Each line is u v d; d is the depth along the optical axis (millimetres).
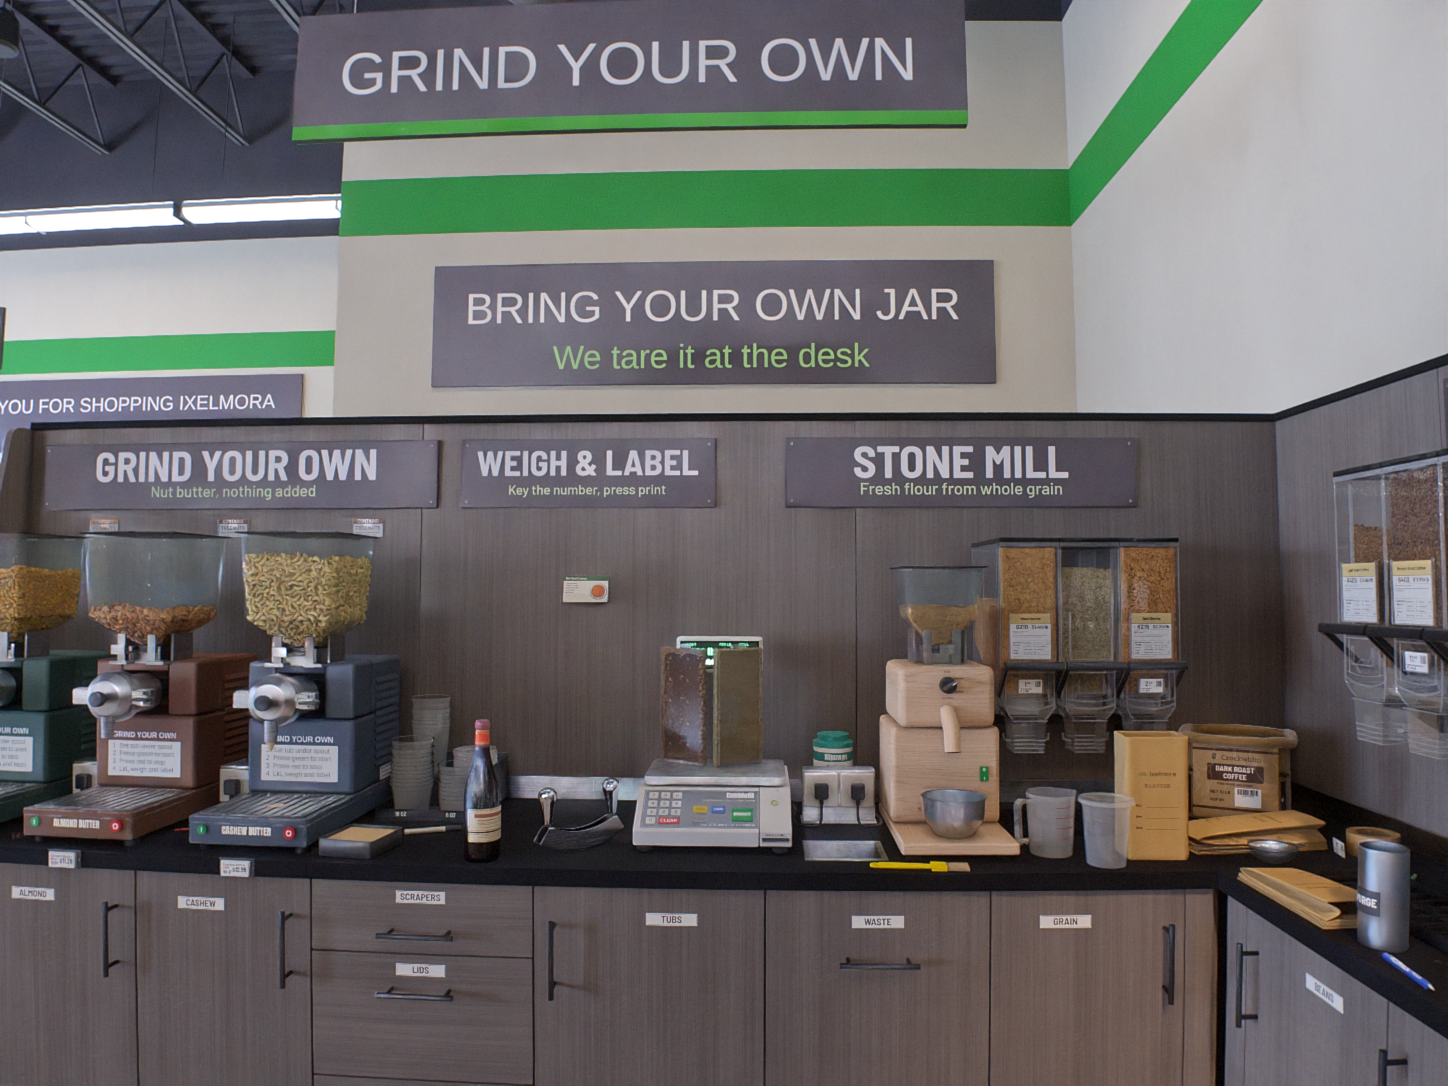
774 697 2580
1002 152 4503
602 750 2590
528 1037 1926
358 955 1949
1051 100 4508
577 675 2604
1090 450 2571
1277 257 2640
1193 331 3192
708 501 2601
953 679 2120
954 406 4445
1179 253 3290
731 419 2614
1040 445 2577
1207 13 3006
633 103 2353
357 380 4562
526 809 2444
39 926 1978
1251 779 2243
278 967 1954
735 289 4491
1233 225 2894
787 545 2601
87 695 2121
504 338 4521
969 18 4546
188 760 2243
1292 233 2557
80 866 1959
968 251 4483
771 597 2595
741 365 4470
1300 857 1950
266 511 2663
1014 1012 1892
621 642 2604
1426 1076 1254
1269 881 1739
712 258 4528
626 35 2364
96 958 1970
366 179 4617
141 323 7433
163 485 2666
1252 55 2736
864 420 2610
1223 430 2572
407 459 2642
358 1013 1942
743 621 2594
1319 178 2416
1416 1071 1276
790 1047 1905
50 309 7473
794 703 2577
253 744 2239
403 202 4600
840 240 4509
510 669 2612
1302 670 2430
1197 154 3127
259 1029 1948
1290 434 2490
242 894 1965
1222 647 2541
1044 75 4516
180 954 1963
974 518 2586
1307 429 2407
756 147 4550
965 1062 1890
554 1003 1928
